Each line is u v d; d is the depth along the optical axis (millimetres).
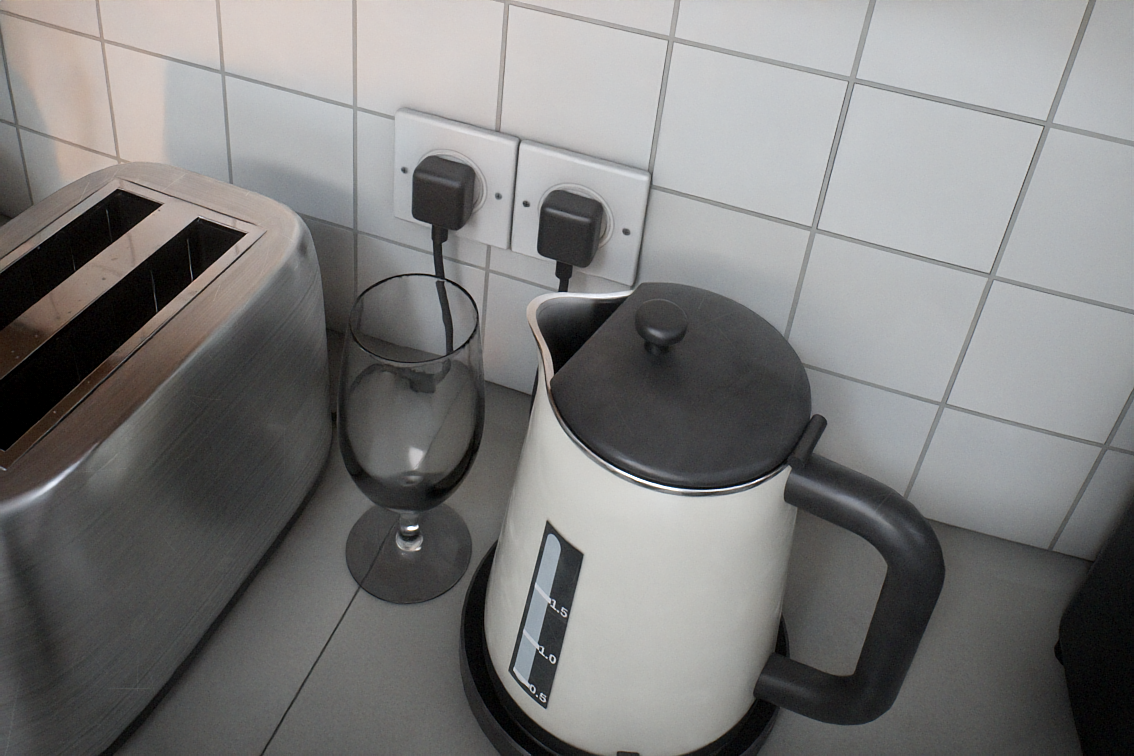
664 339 418
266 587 541
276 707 479
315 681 494
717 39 535
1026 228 524
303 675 496
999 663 536
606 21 552
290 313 519
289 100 649
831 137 538
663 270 611
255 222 536
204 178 568
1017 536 611
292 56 633
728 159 564
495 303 666
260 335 493
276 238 526
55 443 391
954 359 571
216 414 467
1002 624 560
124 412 412
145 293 506
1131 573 468
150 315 514
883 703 423
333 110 641
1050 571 595
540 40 570
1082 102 487
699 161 570
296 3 615
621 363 425
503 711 477
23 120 743
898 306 569
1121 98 480
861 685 425
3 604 369
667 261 607
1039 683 527
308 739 466
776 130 547
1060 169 505
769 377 428
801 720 500
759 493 395
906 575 386
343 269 698
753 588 419
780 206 566
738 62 537
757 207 571
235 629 515
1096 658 483
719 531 393
